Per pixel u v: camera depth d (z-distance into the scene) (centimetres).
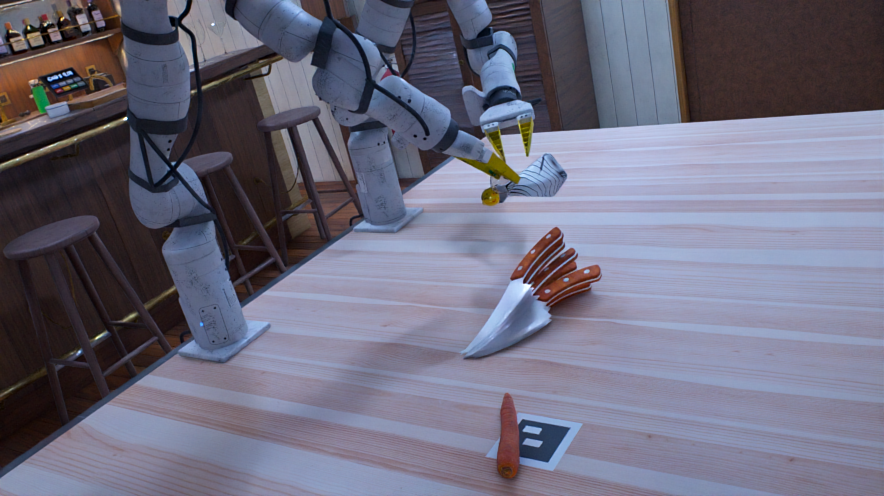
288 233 441.0
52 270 263.9
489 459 93.2
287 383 121.6
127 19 107.6
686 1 374.2
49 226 284.0
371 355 123.8
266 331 141.1
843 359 95.3
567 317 120.5
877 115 171.8
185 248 129.4
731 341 104.4
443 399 107.4
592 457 89.3
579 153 196.0
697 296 117.3
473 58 159.9
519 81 376.6
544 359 110.9
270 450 105.6
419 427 102.6
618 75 402.1
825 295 109.5
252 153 414.0
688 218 144.3
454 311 131.3
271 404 116.8
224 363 133.1
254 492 97.9
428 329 127.4
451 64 392.8
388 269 154.8
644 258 133.2
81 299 323.8
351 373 119.9
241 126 406.8
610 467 87.1
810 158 157.7
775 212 138.1
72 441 120.4
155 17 106.5
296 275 163.3
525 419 98.9
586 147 199.3
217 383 127.0
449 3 155.5
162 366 137.6
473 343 116.8
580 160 190.6
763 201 143.6
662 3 375.0
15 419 304.3
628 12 385.2
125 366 320.4
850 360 94.8
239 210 403.4
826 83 359.9
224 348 136.1
